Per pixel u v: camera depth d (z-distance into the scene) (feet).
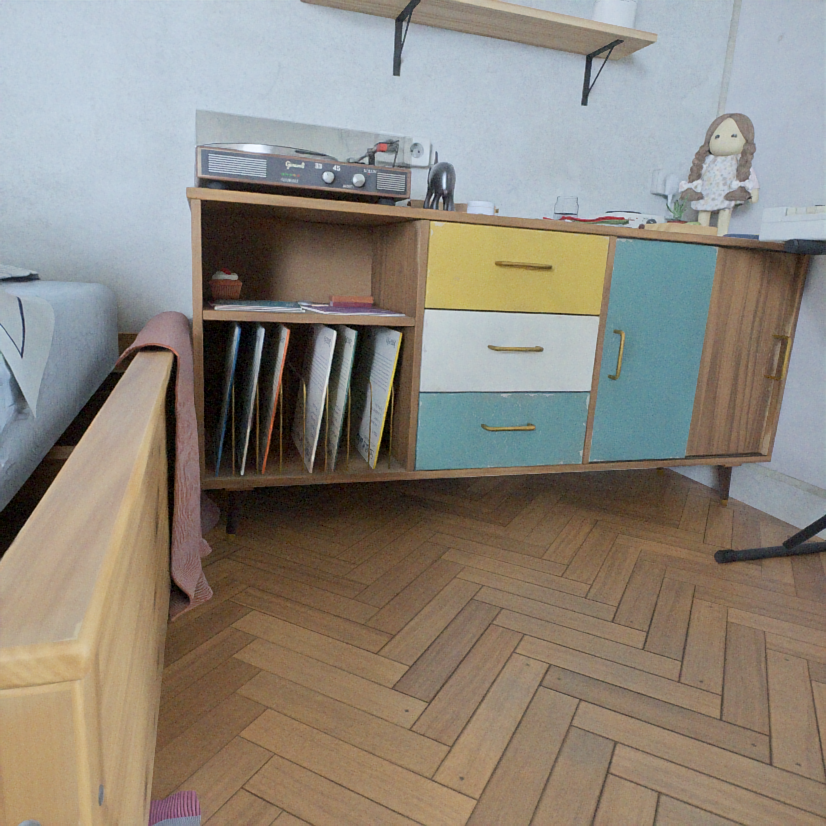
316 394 4.732
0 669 0.777
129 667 1.664
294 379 5.683
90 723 0.881
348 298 5.189
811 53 5.535
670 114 6.312
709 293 5.257
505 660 3.456
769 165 5.959
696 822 2.489
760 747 2.918
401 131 5.557
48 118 4.752
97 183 4.945
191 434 3.479
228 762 2.643
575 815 2.487
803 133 5.619
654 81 6.179
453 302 4.568
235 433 5.323
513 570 4.510
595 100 6.038
